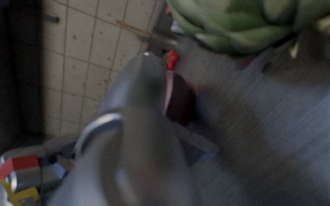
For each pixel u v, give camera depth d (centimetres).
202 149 13.2
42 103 78.6
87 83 74.8
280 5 6.9
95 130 9.2
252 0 7.2
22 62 66.0
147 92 10.5
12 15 56.1
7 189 26.2
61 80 72.5
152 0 57.7
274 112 14.2
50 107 80.5
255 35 8.1
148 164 5.3
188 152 13.1
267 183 13.1
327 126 10.5
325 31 12.2
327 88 11.1
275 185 12.5
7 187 26.3
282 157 12.6
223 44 9.5
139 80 10.7
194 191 6.2
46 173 113.1
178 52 47.8
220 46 9.8
